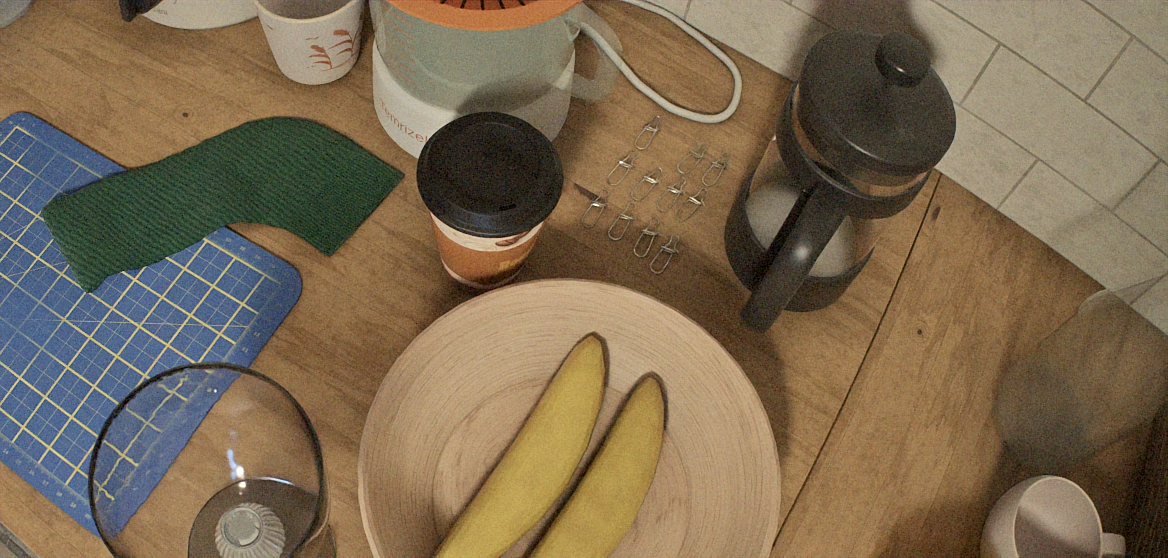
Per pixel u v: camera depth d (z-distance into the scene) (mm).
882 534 582
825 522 586
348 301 643
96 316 632
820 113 490
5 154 687
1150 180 558
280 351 627
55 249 653
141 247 648
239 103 709
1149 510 548
